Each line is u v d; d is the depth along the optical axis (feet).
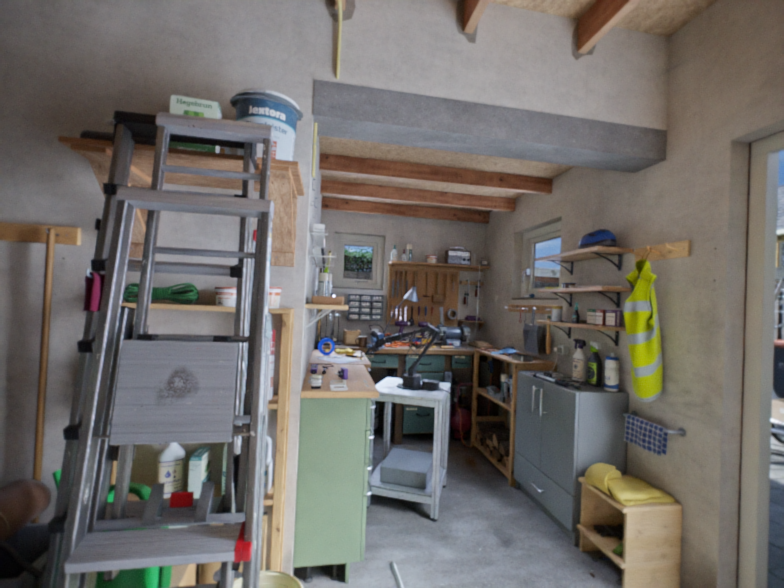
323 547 5.661
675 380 6.186
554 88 6.196
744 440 5.463
